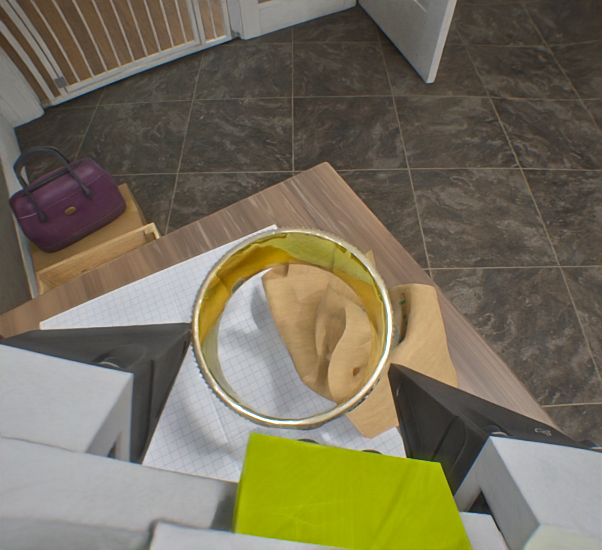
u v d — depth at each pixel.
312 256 0.156
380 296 0.132
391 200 1.285
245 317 0.254
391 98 1.550
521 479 0.070
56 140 1.462
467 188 1.307
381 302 0.132
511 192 1.297
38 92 1.625
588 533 0.063
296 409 0.224
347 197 0.305
